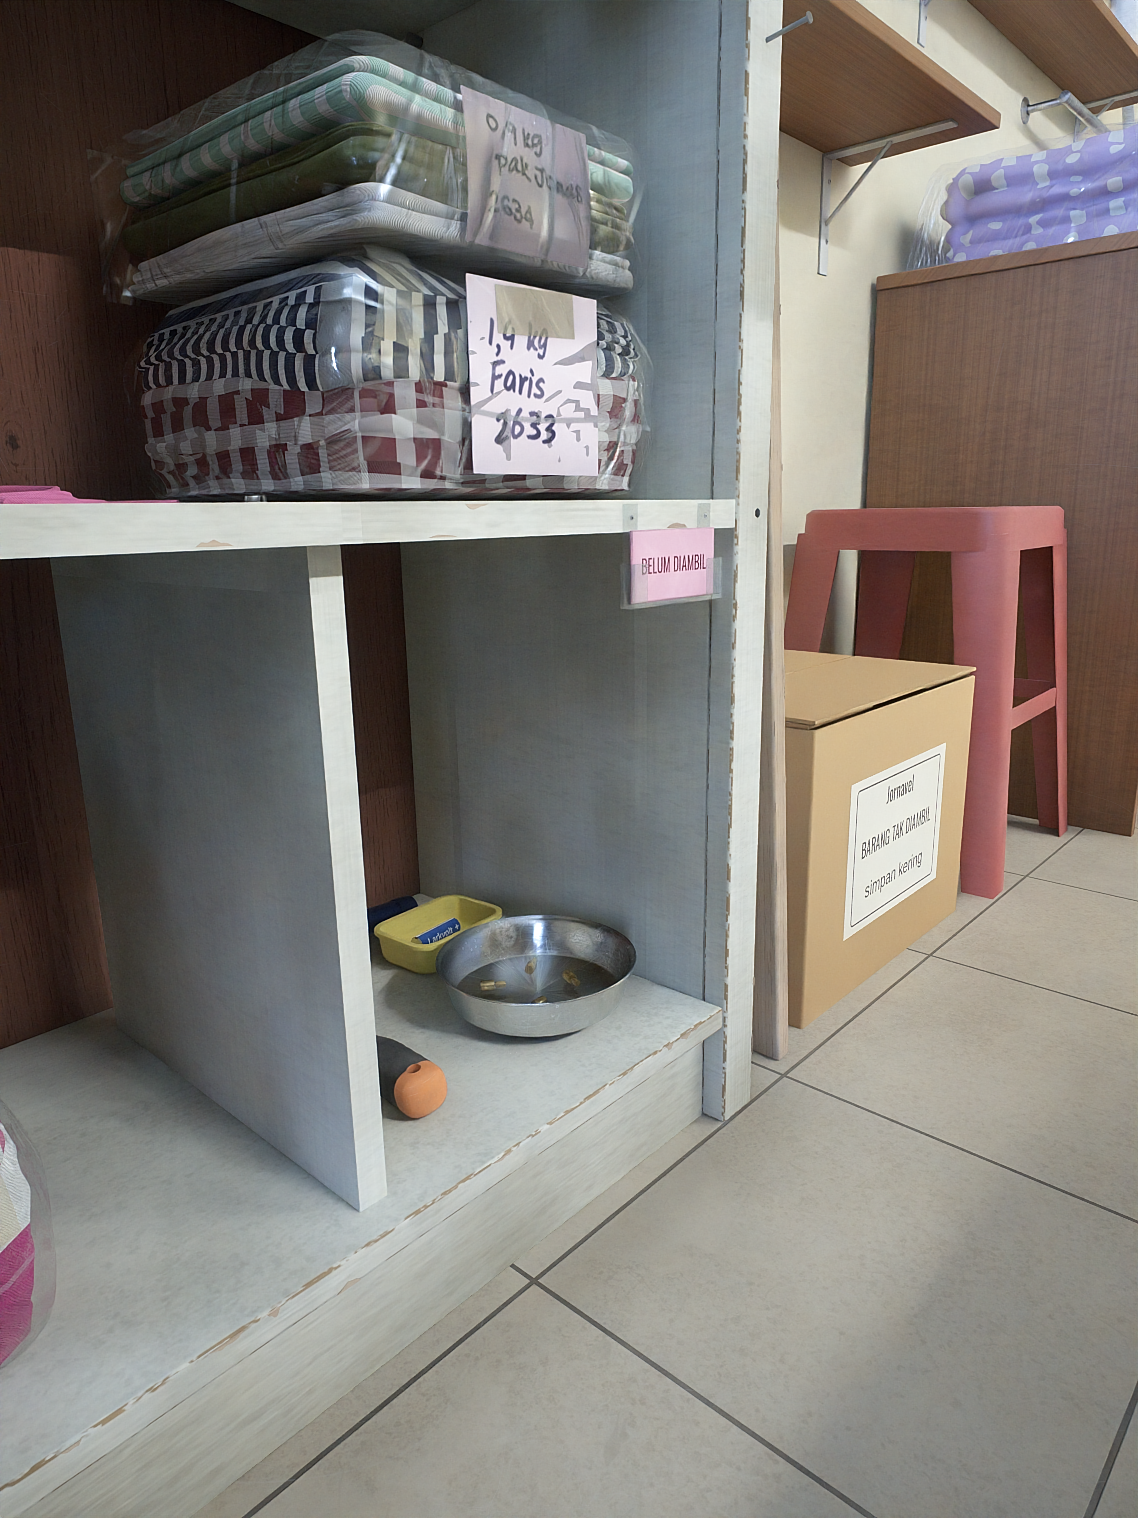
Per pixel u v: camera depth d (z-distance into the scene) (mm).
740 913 731
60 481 671
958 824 1117
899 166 1504
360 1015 507
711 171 616
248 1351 458
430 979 789
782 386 1354
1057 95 1925
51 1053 689
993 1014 919
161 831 605
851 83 1119
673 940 759
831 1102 787
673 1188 691
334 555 454
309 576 446
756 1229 650
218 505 385
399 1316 555
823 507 1488
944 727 1042
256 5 708
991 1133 745
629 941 755
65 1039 707
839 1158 720
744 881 729
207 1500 475
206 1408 467
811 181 1332
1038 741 1418
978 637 1160
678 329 653
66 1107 626
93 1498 430
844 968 944
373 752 903
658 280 656
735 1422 513
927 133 1263
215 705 528
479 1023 688
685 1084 748
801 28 988
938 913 1112
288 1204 535
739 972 744
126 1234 514
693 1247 635
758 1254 629
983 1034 884
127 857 649
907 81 1116
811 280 1368
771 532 709
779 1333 568
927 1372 541
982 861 1188
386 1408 525
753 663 692
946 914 1132
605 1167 685
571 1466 491
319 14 722
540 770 823
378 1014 736
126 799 632
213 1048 615
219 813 549
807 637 1301
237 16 713
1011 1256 623
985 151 1721
